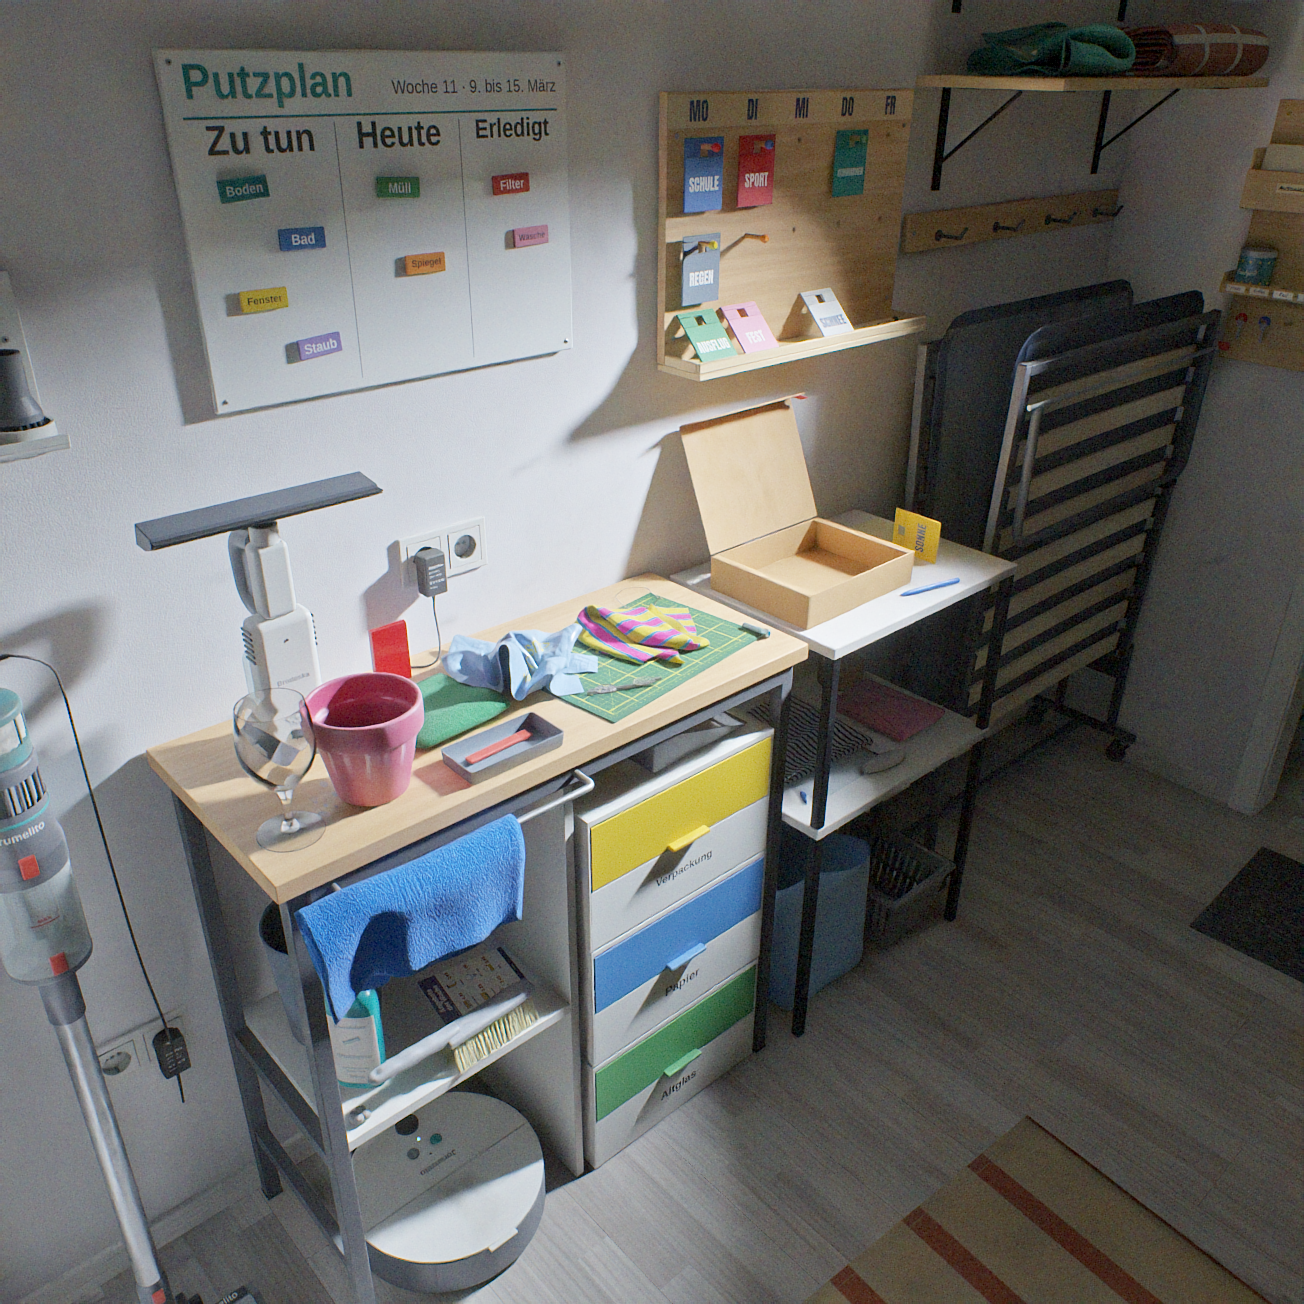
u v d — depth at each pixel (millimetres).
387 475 1617
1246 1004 2326
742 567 1958
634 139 1697
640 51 1650
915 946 2467
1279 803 2957
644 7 1628
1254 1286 1792
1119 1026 2270
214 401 1399
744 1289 1778
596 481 1889
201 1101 1792
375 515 1627
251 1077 1785
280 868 1292
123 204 1266
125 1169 1486
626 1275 1796
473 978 1807
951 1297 1767
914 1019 2280
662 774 1729
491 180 1545
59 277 1249
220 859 1657
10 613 1339
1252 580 2729
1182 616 2887
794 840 2416
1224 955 2453
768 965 2110
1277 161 2365
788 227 1947
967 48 2131
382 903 1304
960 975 2391
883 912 2392
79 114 1207
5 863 1196
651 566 2052
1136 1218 1891
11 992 1510
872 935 2465
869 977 2383
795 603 1884
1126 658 2995
